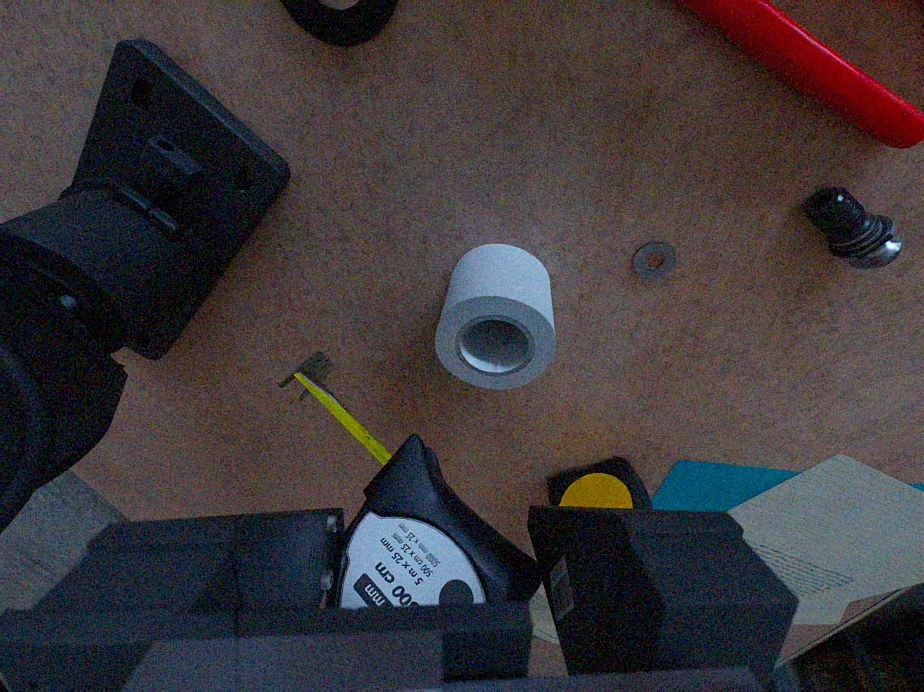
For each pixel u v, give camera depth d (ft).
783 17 0.425
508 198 0.628
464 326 0.587
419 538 0.483
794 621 1.566
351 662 0.173
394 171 0.618
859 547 1.164
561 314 0.756
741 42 0.447
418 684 0.166
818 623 1.556
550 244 0.669
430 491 0.508
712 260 0.659
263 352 0.899
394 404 0.967
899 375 0.769
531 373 0.634
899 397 0.804
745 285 0.681
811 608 1.415
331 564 0.470
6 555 1.335
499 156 0.590
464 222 0.660
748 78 0.502
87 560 0.230
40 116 0.617
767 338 0.745
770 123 0.530
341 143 0.599
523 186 0.614
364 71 0.538
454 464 1.103
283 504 1.357
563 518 0.395
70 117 0.614
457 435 1.019
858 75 0.451
